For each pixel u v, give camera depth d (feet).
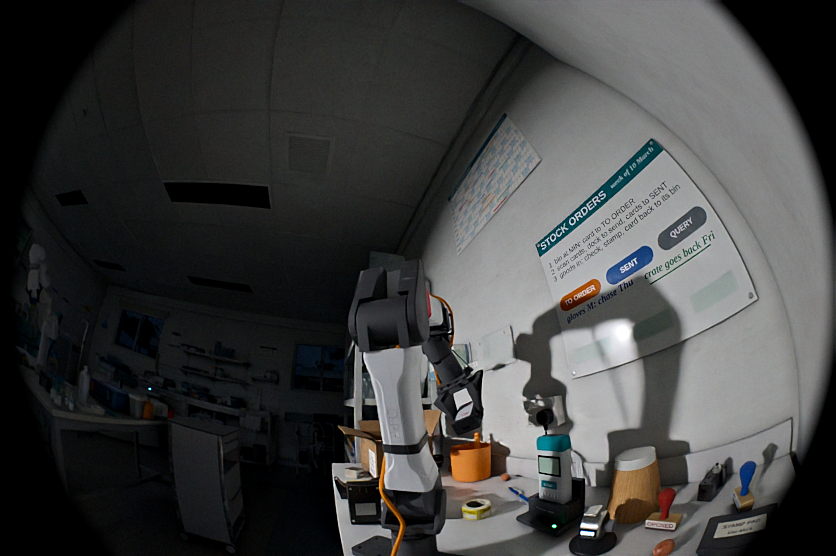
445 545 0.759
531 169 2.215
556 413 1.512
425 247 5.139
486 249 2.966
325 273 8.650
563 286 1.746
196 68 1.567
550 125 1.916
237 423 8.722
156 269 6.662
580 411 1.408
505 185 2.666
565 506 0.724
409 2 1.720
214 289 9.007
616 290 1.281
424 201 5.643
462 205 3.711
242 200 4.901
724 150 0.285
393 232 6.896
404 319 0.885
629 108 1.025
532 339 2.054
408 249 6.392
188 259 6.632
